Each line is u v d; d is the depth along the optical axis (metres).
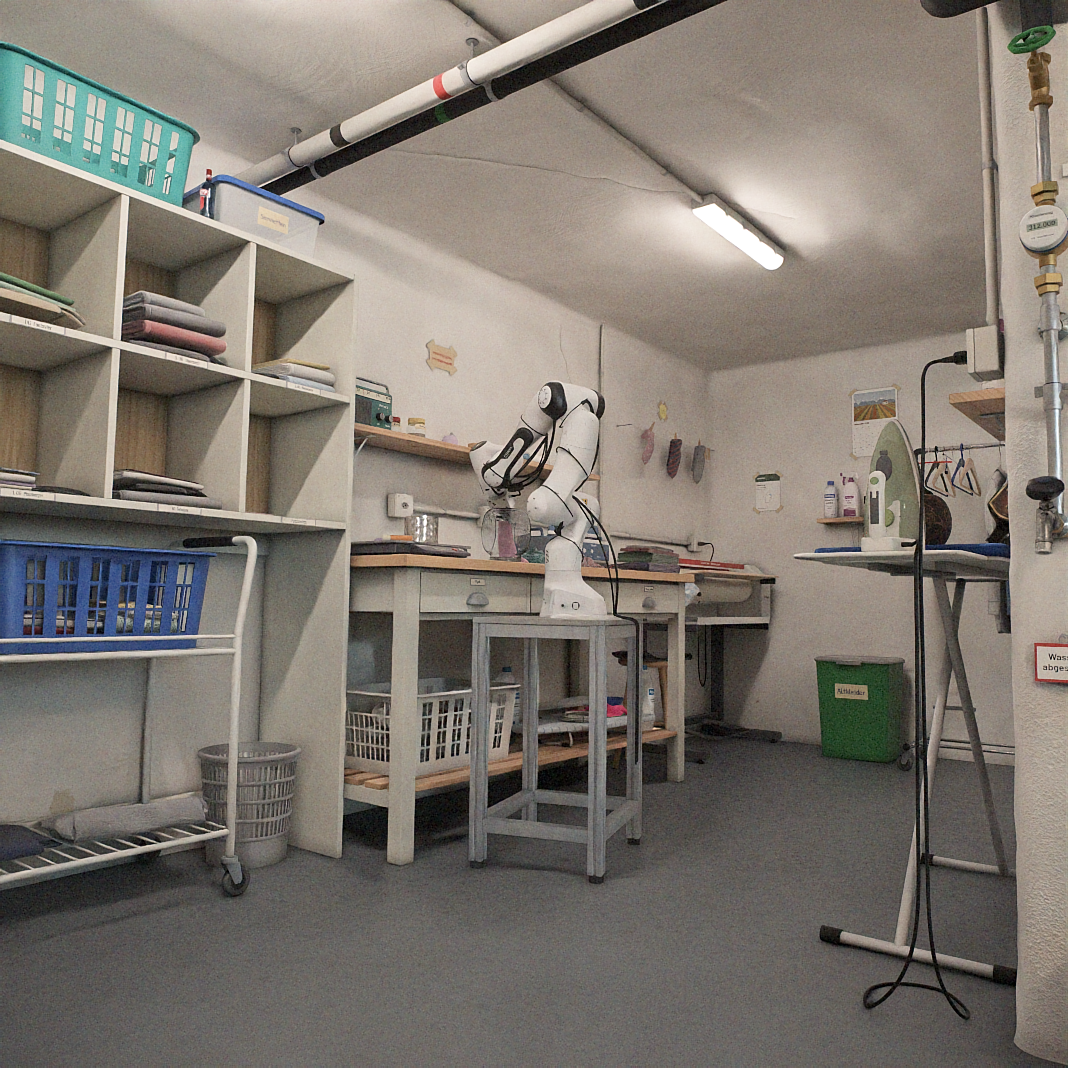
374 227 3.313
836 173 2.885
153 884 2.306
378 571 2.675
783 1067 1.434
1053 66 1.562
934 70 2.315
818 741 4.843
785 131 2.636
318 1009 1.617
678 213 3.209
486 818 2.513
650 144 2.726
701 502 5.296
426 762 2.755
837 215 3.199
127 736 2.509
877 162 2.806
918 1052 1.484
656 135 2.672
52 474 2.259
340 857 2.584
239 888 2.234
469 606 2.779
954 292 3.952
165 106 2.545
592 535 3.828
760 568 5.122
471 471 3.694
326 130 2.539
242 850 2.458
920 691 4.230
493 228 3.361
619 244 3.497
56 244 2.346
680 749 3.793
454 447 3.309
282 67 2.351
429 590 2.643
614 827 2.509
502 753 3.064
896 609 4.637
